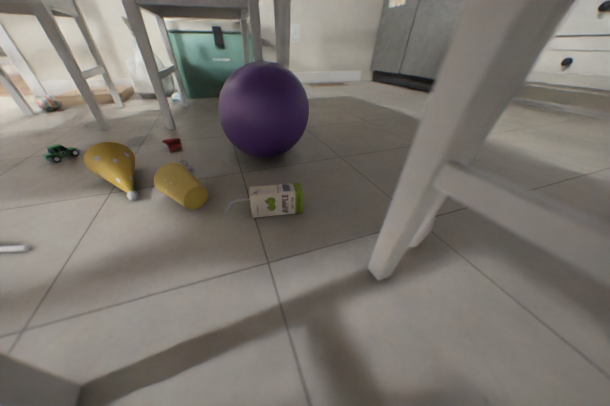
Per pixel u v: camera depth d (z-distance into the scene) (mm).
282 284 293
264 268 314
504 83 143
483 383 207
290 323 252
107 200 451
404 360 223
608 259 109
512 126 870
